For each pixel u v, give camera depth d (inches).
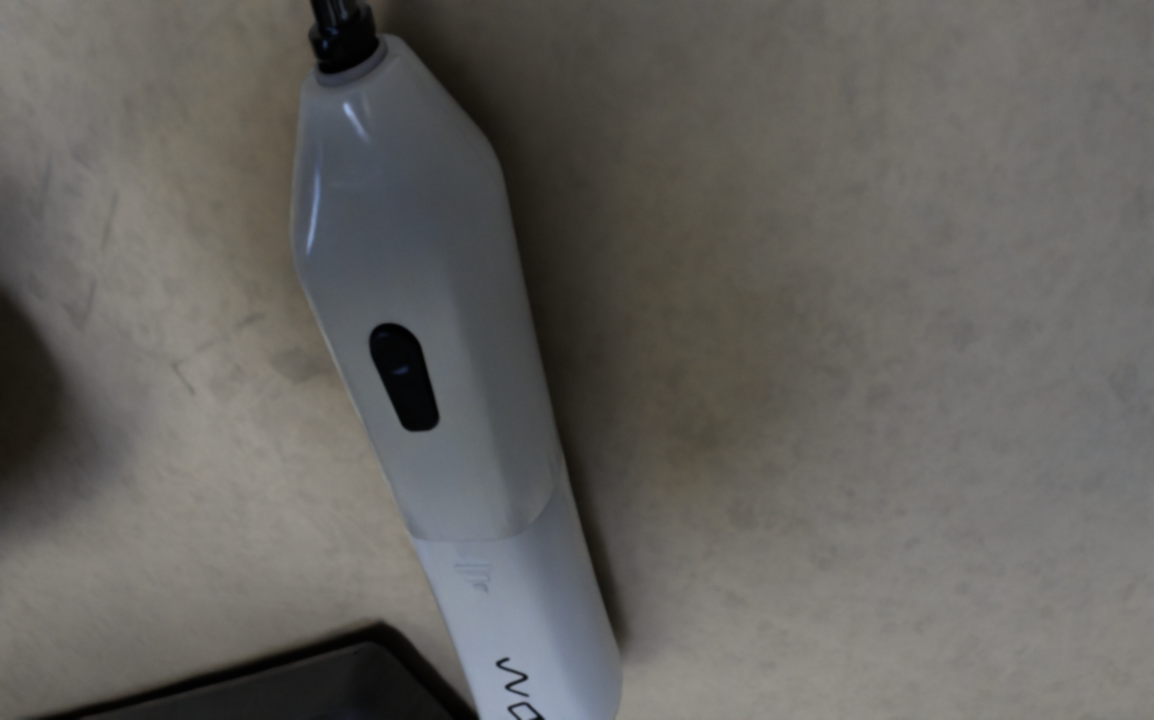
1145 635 6.03
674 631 6.55
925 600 6.03
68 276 5.35
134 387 5.85
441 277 3.88
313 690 6.74
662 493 5.73
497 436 4.44
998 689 6.56
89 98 4.57
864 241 4.50
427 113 3.79
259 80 4.41
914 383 4.97
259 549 6.69
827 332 4.85
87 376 5.87
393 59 3.73
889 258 4.54
